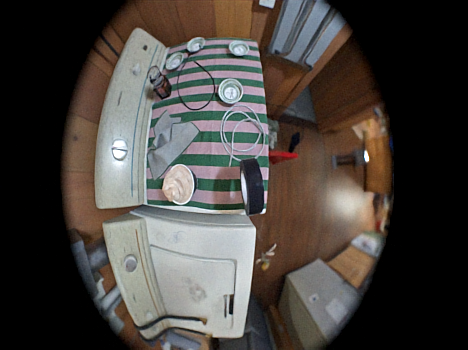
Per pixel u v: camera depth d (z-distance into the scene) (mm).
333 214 1248
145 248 319
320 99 1083
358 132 1275
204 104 349
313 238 1244
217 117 348
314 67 416
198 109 345
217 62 353
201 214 462
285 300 970
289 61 457
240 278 341
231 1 222
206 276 337
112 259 190
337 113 837
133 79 252
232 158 347
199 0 207
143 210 396
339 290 478
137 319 189
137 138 308
